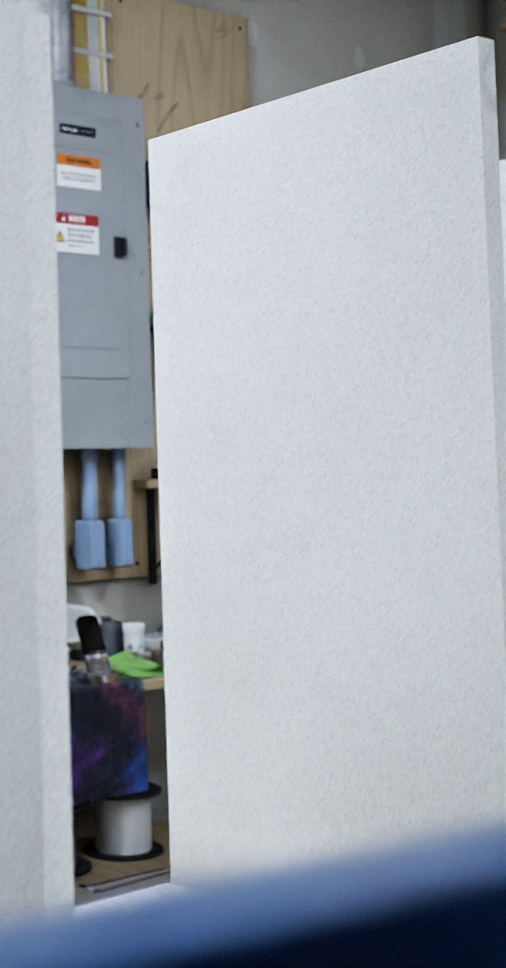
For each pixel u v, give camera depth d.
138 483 3.081
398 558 0.863
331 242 0.910
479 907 0.128
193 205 1.018
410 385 0.857
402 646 0.860
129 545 2.995
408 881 0.128
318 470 0.917
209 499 1.001
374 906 0.122
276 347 0.949
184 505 1.022
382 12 3.742
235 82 3.366
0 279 0.631
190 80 3.277
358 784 0.887
